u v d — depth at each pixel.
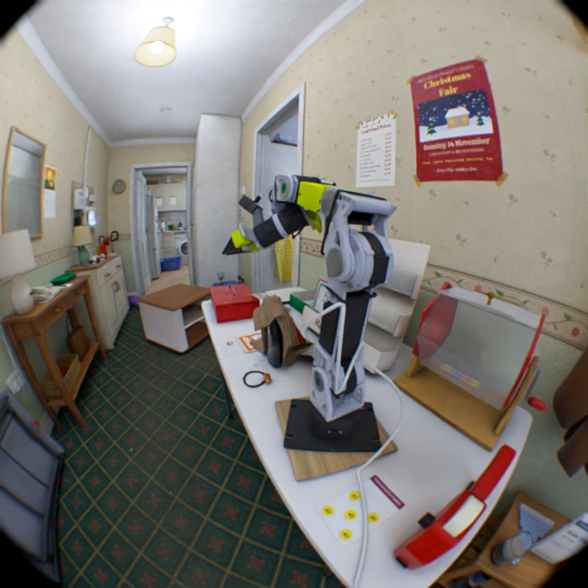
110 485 0.551
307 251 1.311
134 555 0.270
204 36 0.794
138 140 2.348
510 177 0.372
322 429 0.347
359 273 0.256
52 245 1.082
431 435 0.350
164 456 0.838
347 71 0.768
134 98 1.321
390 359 0.564
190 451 0.913
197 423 1.112
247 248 0.463
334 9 0.620
